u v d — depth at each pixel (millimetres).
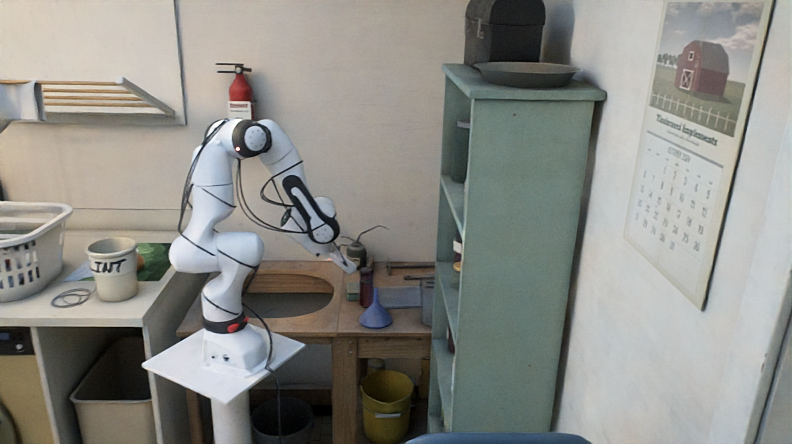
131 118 2305
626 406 1101
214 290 1685
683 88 900
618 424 1136
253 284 2462
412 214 2485
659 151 971
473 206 1286
